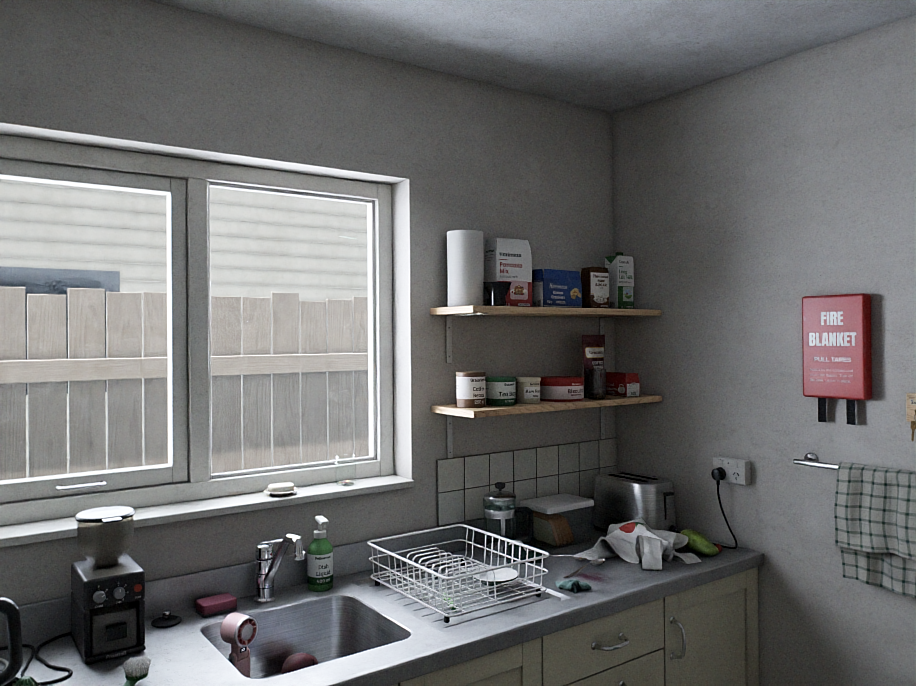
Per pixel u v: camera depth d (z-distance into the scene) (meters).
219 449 3.526
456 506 2.348
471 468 2.384
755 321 2.323
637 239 2.702
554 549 2.355
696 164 2.496
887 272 2.007
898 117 1.983
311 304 3.807
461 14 1.925
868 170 2.046
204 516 1.880
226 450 3.546
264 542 1.911
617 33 2.053
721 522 2.425
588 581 2.045
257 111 1.990
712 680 2.192
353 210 8.329
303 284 7.972
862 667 2.064
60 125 1.715
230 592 1.921
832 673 2.132
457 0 1.844
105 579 1.559
